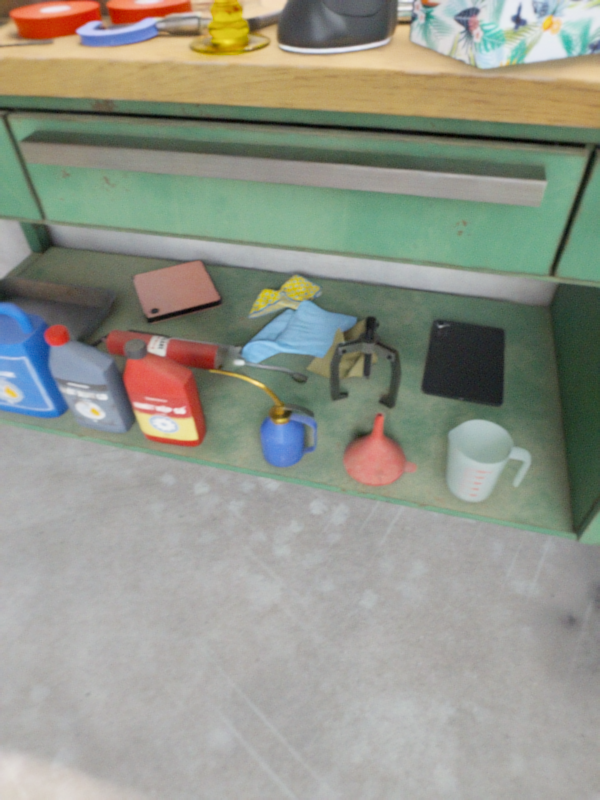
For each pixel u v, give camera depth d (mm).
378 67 434
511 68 425
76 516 1127
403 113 452
